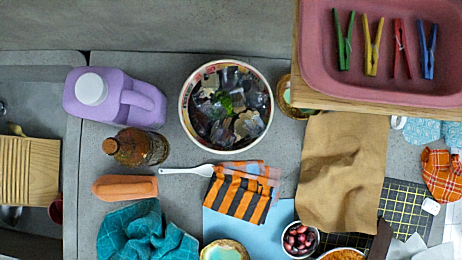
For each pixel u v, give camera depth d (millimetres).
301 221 857
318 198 878
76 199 904
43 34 786
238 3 596
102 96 632
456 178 887
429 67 449
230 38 796
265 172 907
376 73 456
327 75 416
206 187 907
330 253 830
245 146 835
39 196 1137
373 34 459
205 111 873
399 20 449
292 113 902
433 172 900
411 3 444
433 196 898
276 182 899
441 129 906
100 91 623
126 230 859
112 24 724
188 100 872
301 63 412
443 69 453
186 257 826
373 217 871
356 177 897
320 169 876
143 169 909
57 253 1024
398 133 916
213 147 848
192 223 903
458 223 904
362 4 459
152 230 823
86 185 906
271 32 735
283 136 914
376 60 445
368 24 459
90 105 647
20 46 889
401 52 458
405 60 451
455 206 906
